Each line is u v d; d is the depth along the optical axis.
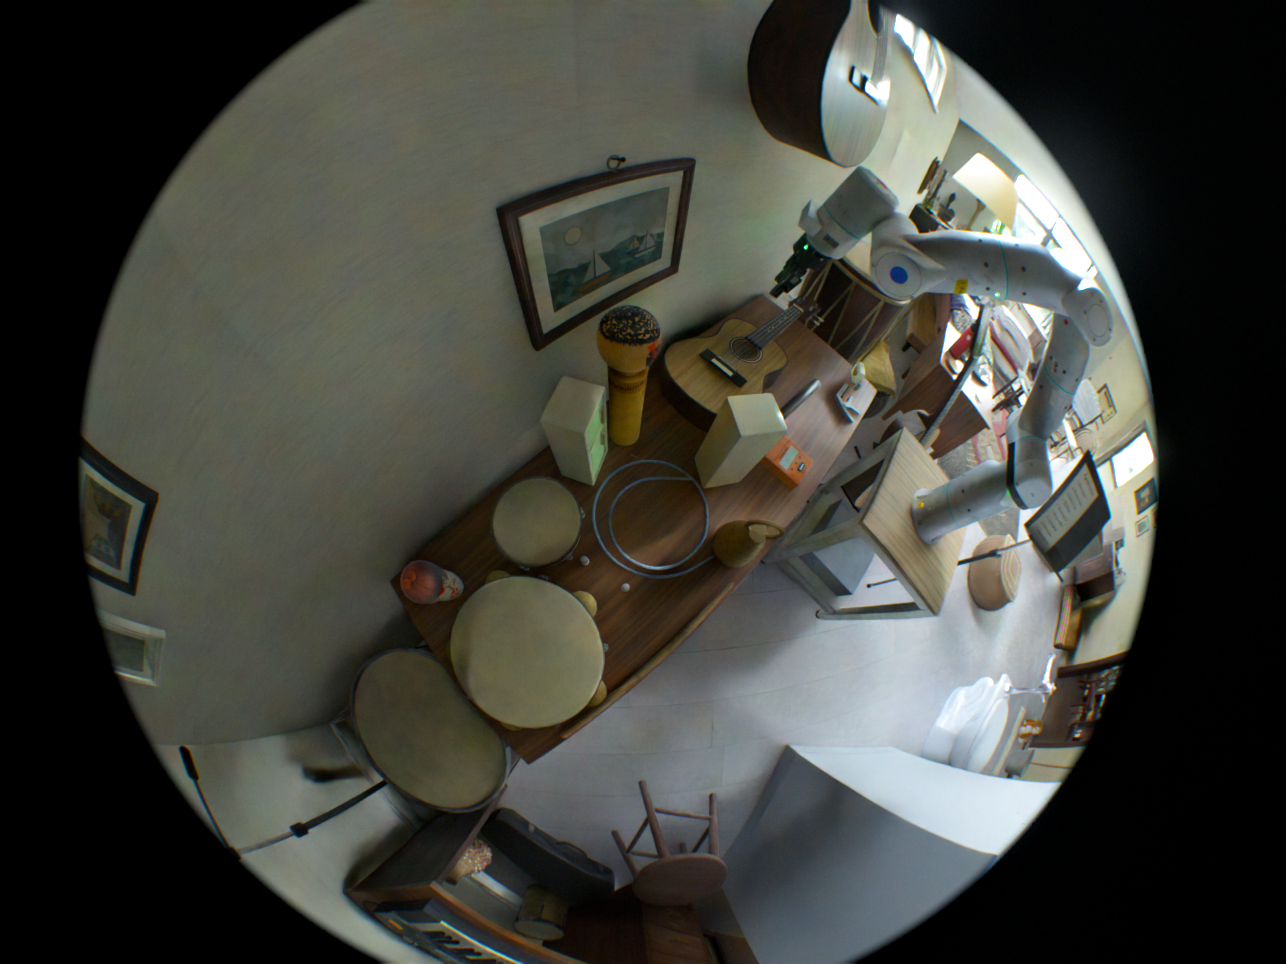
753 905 0.353
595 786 0.911
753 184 0.439
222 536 0.194
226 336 0.116
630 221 0.364
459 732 0.556
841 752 0.848
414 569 0.414
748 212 0.509
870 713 0.965
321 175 0.099
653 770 0.942
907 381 1.394
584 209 0.305
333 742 0.747
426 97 0.101
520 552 0.523
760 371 0.636
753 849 0.635
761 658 1.105
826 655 1.093
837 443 0.659
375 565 0.511
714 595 0.546
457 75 0.096
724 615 1.173
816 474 0.630
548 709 0.431
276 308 0.148
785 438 0.625
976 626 1.045
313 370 0.220
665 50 0.140
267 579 0.292
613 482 0.619
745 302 0.868
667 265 0.493
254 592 0.274
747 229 0.560
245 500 0.214
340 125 0.074
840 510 1.066
